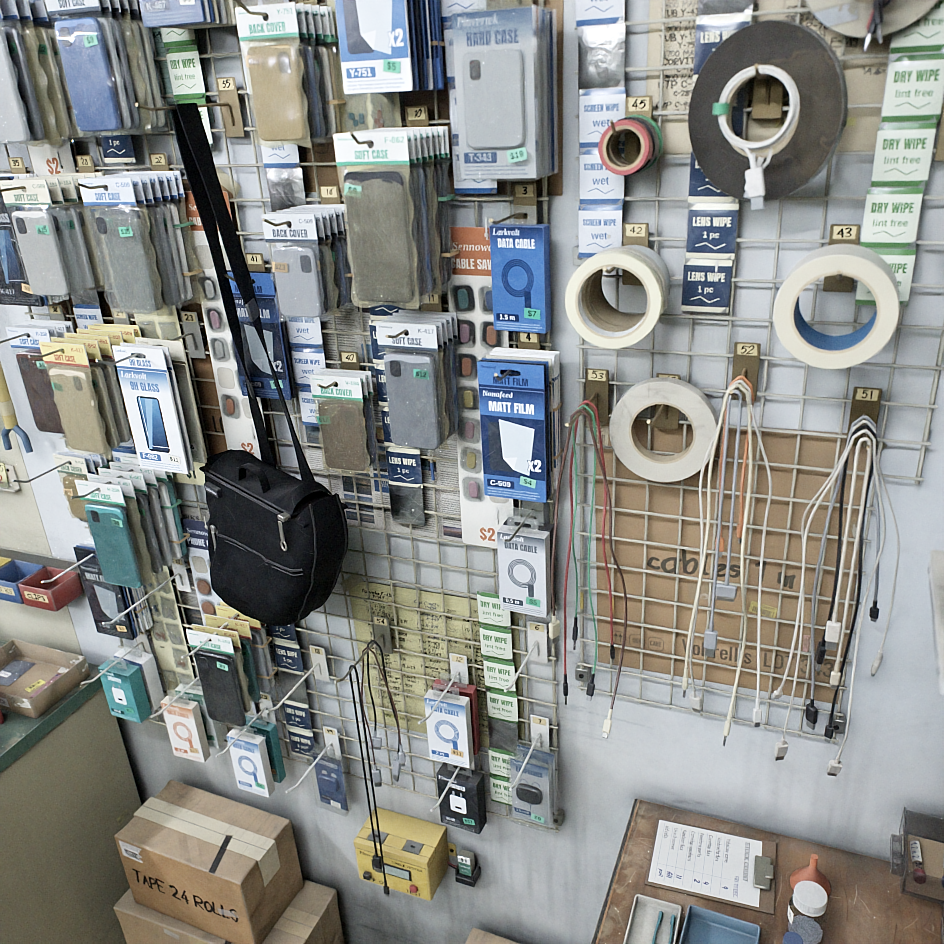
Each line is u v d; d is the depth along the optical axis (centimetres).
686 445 111.3
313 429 133.0
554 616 118.0
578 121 100.0
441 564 132.4
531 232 101.6
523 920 163.1
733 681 123.4
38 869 165.7
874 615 107.1
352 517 137.4
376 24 92.3
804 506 108.8
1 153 133.8
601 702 134.3
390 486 129.5
